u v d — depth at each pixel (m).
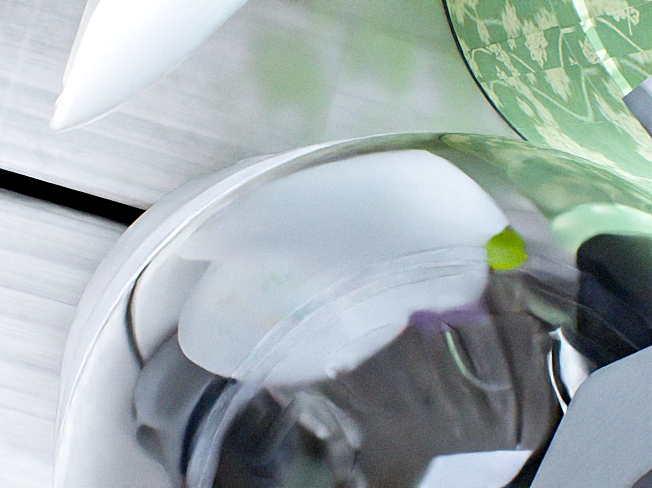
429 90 0.216
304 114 0.212
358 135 0.214
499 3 0.189
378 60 0.212
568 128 0.194
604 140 0.187
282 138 0.212
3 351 0.206
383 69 0.214
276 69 0.210
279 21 0.211
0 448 0.207
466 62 0.214
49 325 0.207
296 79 0.210
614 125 0.179
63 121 0.141
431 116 0.216
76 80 0.130
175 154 0.209
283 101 0.212
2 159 0.206
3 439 0.207
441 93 0.216
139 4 0.121
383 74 0.214
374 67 0.214
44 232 0.207
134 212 0.700
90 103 0.137
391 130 0.215
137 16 0.123
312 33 0.212
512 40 0.190
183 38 0.135
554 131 0.201
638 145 0.179
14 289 0.206
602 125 0.182
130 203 0.210
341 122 0.213
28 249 0.206
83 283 0.208
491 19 0.195
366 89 0.214
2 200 0.206
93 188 0.208
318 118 0.213
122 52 0.127
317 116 0.213
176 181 0.210
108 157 0.208
